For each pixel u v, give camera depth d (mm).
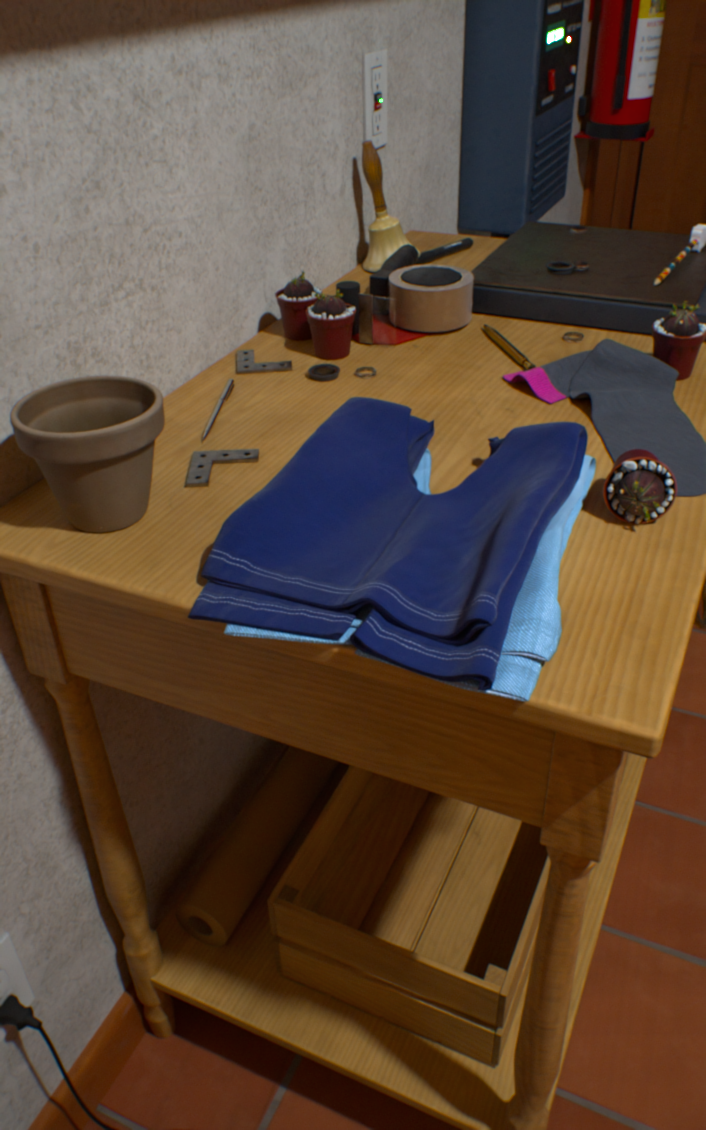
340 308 989
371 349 1041
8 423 767
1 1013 919
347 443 761
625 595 649
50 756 920
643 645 604
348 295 1041
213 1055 1188
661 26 2116
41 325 776
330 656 620
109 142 801
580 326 1083
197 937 1153
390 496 737
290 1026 1063
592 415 876
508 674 575
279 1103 1139
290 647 632
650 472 703
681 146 3127
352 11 1138
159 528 738
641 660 592
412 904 1183
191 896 1128
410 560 647
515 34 1450
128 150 825
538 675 580
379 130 1267
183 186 909
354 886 1208
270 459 830
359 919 1167
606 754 596
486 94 1515
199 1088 1155
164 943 1155
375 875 1221
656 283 1070
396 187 1378
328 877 1189
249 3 941
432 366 996
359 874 1223
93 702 966
